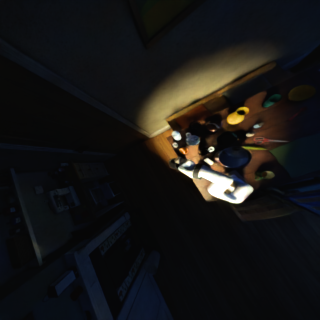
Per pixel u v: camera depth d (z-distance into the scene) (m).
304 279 1.311
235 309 1.561
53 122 0.861
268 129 0.845
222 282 1.615
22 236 1.089
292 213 0.700
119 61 0.608
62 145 1.214
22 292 0.855
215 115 0.972
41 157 1.302
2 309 0.762
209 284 1.677
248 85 1.098
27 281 0.898
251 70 1.119
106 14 0.431
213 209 1.648
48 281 0.983
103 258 1.437
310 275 1.293
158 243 1.962
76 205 1.540
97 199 2.209
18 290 0.846
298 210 0.693
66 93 0.674
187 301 1.795
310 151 0.766
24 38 0.416
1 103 0.608
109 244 1.582
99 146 1.601
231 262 1.572
